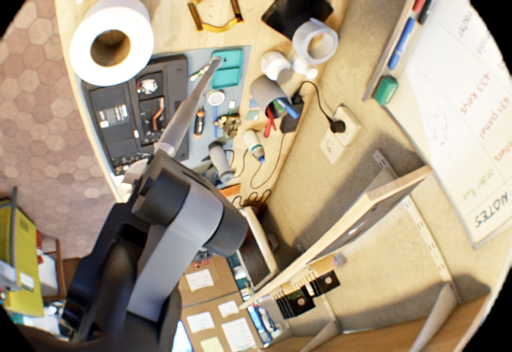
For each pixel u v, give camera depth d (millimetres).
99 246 72
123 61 377
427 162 457
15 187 1390
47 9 698
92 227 2350
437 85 385
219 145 812
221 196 75
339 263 874
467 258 370
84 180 1776
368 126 630
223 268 2252
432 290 470
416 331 417
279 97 670
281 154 1042
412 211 522
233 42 550
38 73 942
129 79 490
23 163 1311
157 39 467
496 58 223
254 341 1871
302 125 930
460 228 394
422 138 460
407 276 561
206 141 802
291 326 1444
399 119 512
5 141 1086
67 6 300
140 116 586
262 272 1165
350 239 630
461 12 254
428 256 489
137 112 572
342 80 675
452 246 416
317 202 947
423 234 492
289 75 595
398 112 509
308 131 904
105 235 77
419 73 419
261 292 1012
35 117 1130
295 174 1058
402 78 469
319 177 903
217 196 68
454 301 375
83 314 69
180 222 53
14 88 893
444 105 383
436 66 371
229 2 456
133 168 150
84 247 2620
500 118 256
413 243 538
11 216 1249
